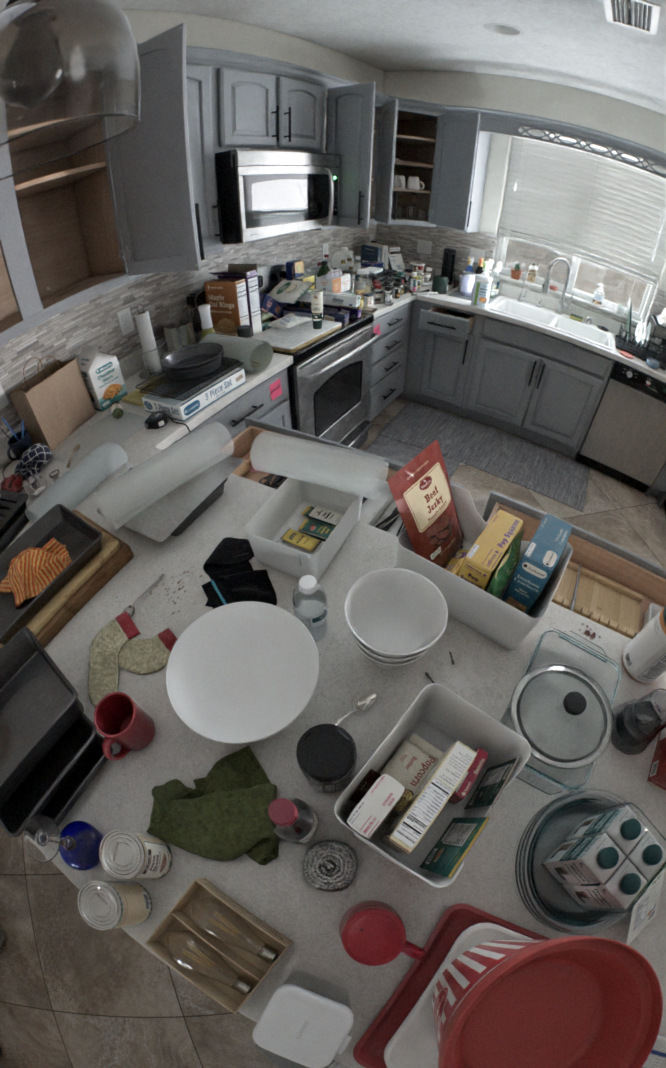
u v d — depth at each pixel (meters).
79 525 0.893
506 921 0.506
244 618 0.728
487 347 2.440
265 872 0.566
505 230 2.167
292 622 0.717
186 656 0.678
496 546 0.773
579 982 0.302
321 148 1.310
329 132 1.230
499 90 1.265
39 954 0.938
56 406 1.163
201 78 0.607
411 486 0.772
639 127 1.063
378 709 0.740
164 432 1.250
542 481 2.611
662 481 2.462
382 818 0.489
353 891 0.555
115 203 0.804
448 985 0.350
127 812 0.599
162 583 0.885
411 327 2.595
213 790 0.601
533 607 0.873
